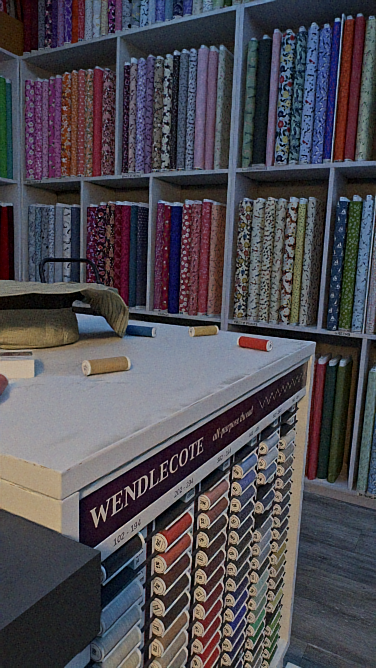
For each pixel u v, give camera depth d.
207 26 2.339
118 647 0.405
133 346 0.725
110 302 0.703
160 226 2.507
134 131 2.521
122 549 0.391
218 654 0.608
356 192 2.287
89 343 0.734
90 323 0.946
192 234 2.412
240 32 2.169
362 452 2.130
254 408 0.617
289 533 0.885
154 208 2.534
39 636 0.233
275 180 2.442
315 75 2.047
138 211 2.585
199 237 2.421
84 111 2.675
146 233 2.633
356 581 1.657
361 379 2.097
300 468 0.859
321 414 2.242
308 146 2.089
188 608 0.537
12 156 2.906
